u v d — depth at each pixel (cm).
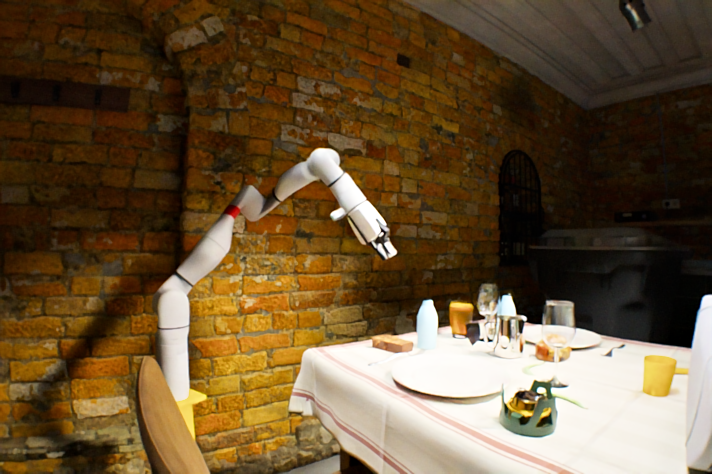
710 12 164.4
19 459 93.2
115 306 126.7
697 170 246.9
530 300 264.0
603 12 198.4
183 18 129.5
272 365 150.7
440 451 53.5
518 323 91.0
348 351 99.8
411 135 194.8
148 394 45.9
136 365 130.5
